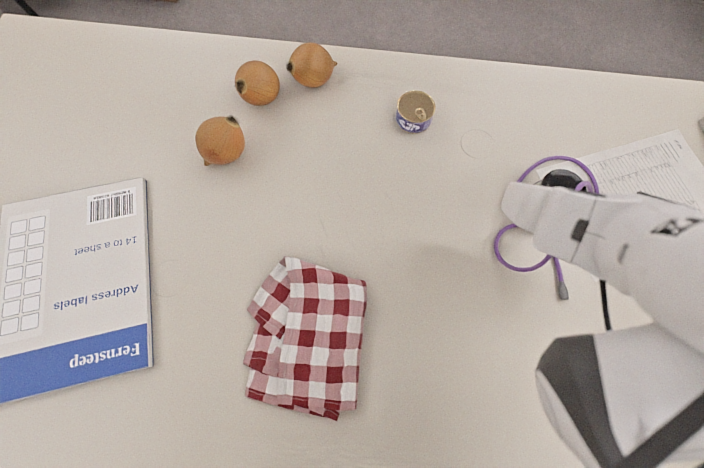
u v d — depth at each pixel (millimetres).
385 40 1672
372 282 537
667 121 649
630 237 275
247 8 1724
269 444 462
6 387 467
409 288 535
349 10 1733
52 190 578
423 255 553
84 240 538
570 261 325
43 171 589
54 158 598
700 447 231
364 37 1676
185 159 602
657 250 238
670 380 238
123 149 607
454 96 659
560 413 263
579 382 254
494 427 474
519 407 483
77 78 655
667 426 219
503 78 676
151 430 465
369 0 1759
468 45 1672
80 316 500
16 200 571
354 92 657
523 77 678
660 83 679
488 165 610
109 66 666
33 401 473
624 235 281
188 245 551
